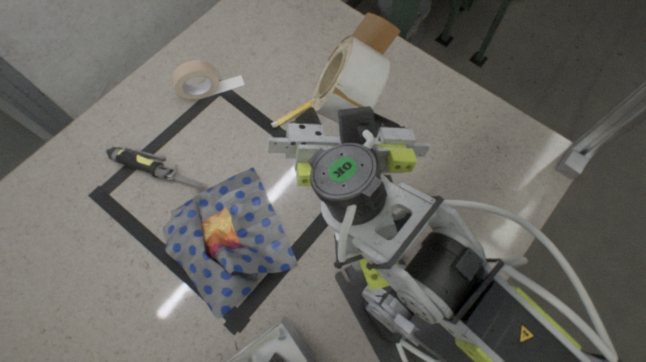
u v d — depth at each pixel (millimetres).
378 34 596
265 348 723
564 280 1616
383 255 354
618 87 1962
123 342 733
